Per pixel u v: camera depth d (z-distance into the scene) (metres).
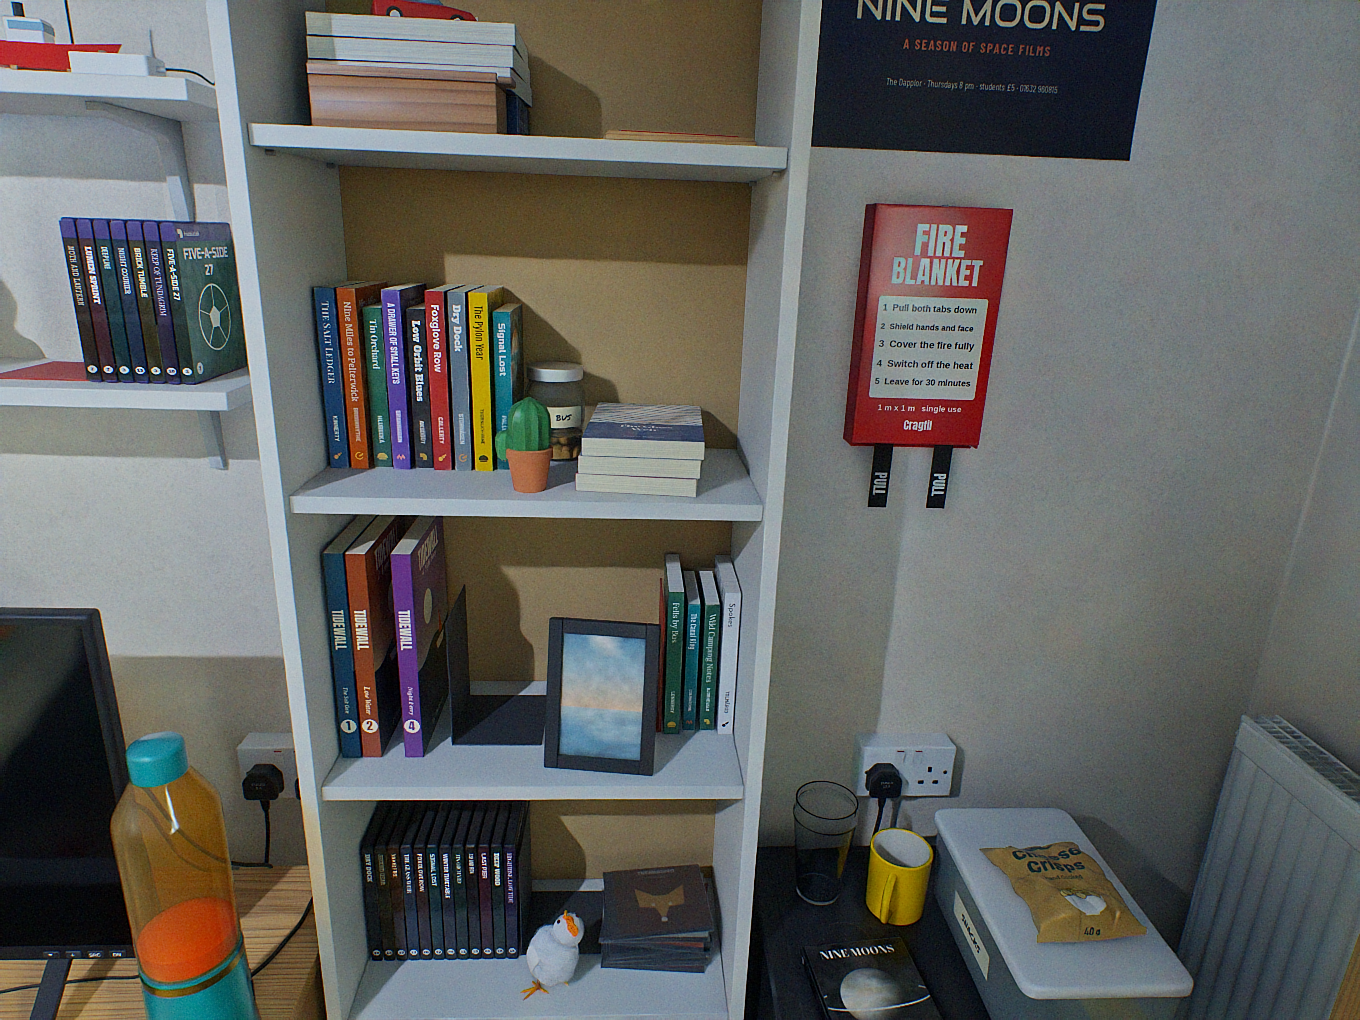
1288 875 1.147
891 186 1.067
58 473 1.121
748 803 0.997
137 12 0.964
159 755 0.792
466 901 1.147
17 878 0.939
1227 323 1.144
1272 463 1.211
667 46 0.977
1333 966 1.073
